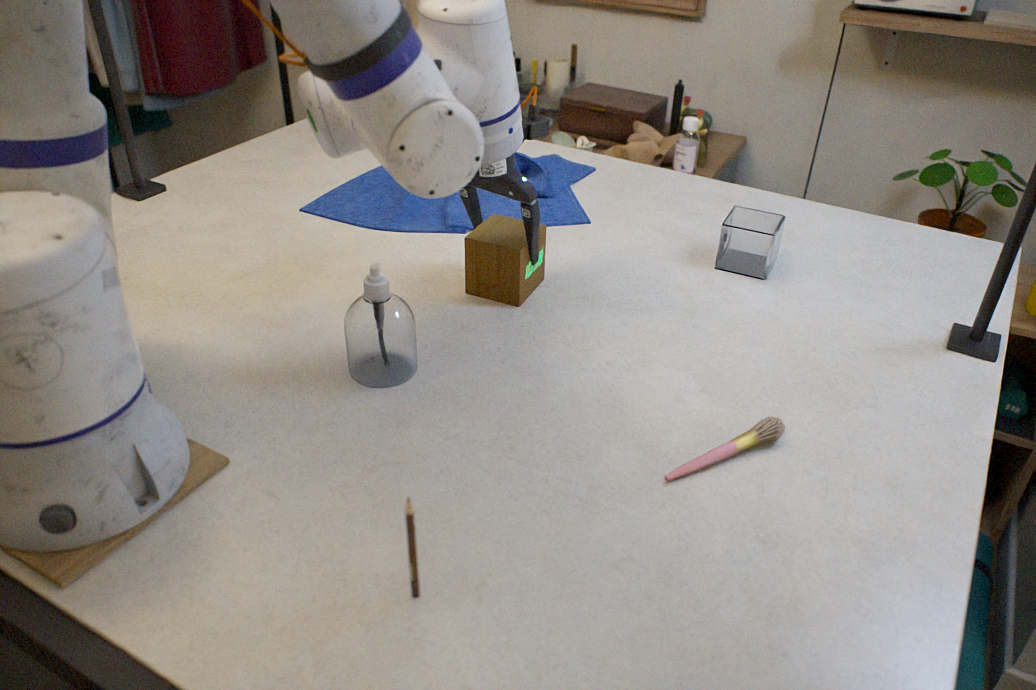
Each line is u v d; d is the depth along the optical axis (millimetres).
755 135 2102
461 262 1259
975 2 1630
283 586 737
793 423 948
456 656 681
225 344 1058
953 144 1897
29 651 724
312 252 1276
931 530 812
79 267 672
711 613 723
